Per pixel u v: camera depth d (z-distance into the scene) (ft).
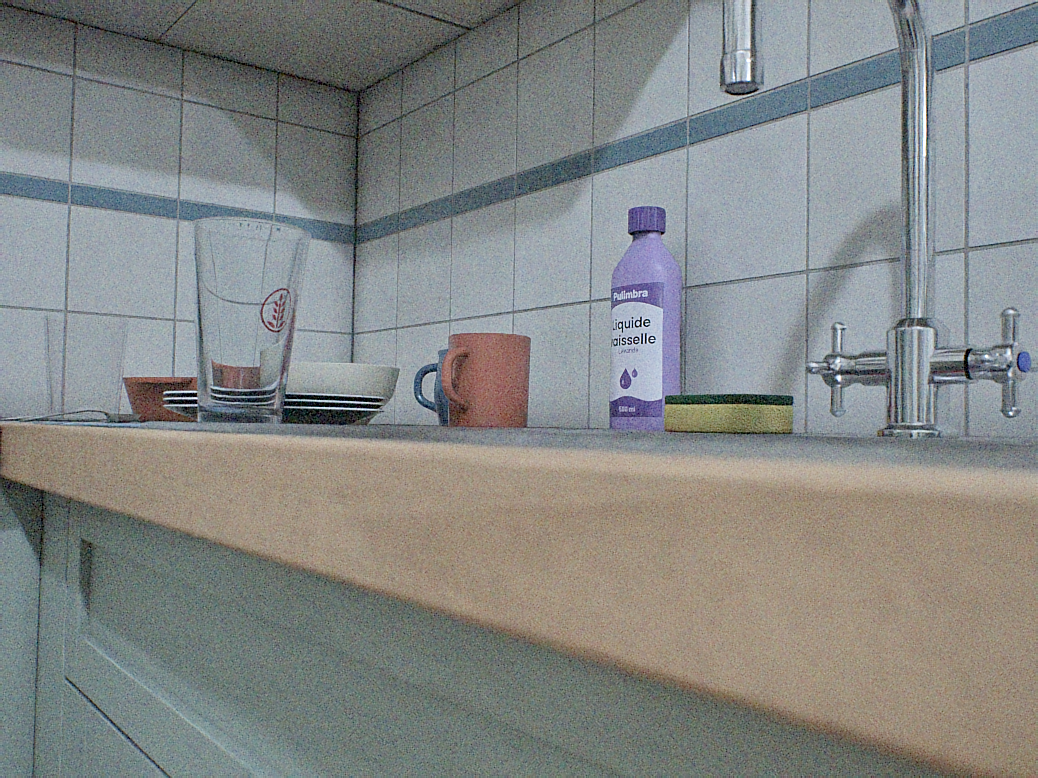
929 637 0.448
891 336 2.198
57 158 4.365
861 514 0.478
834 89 2.850
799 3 2.961
